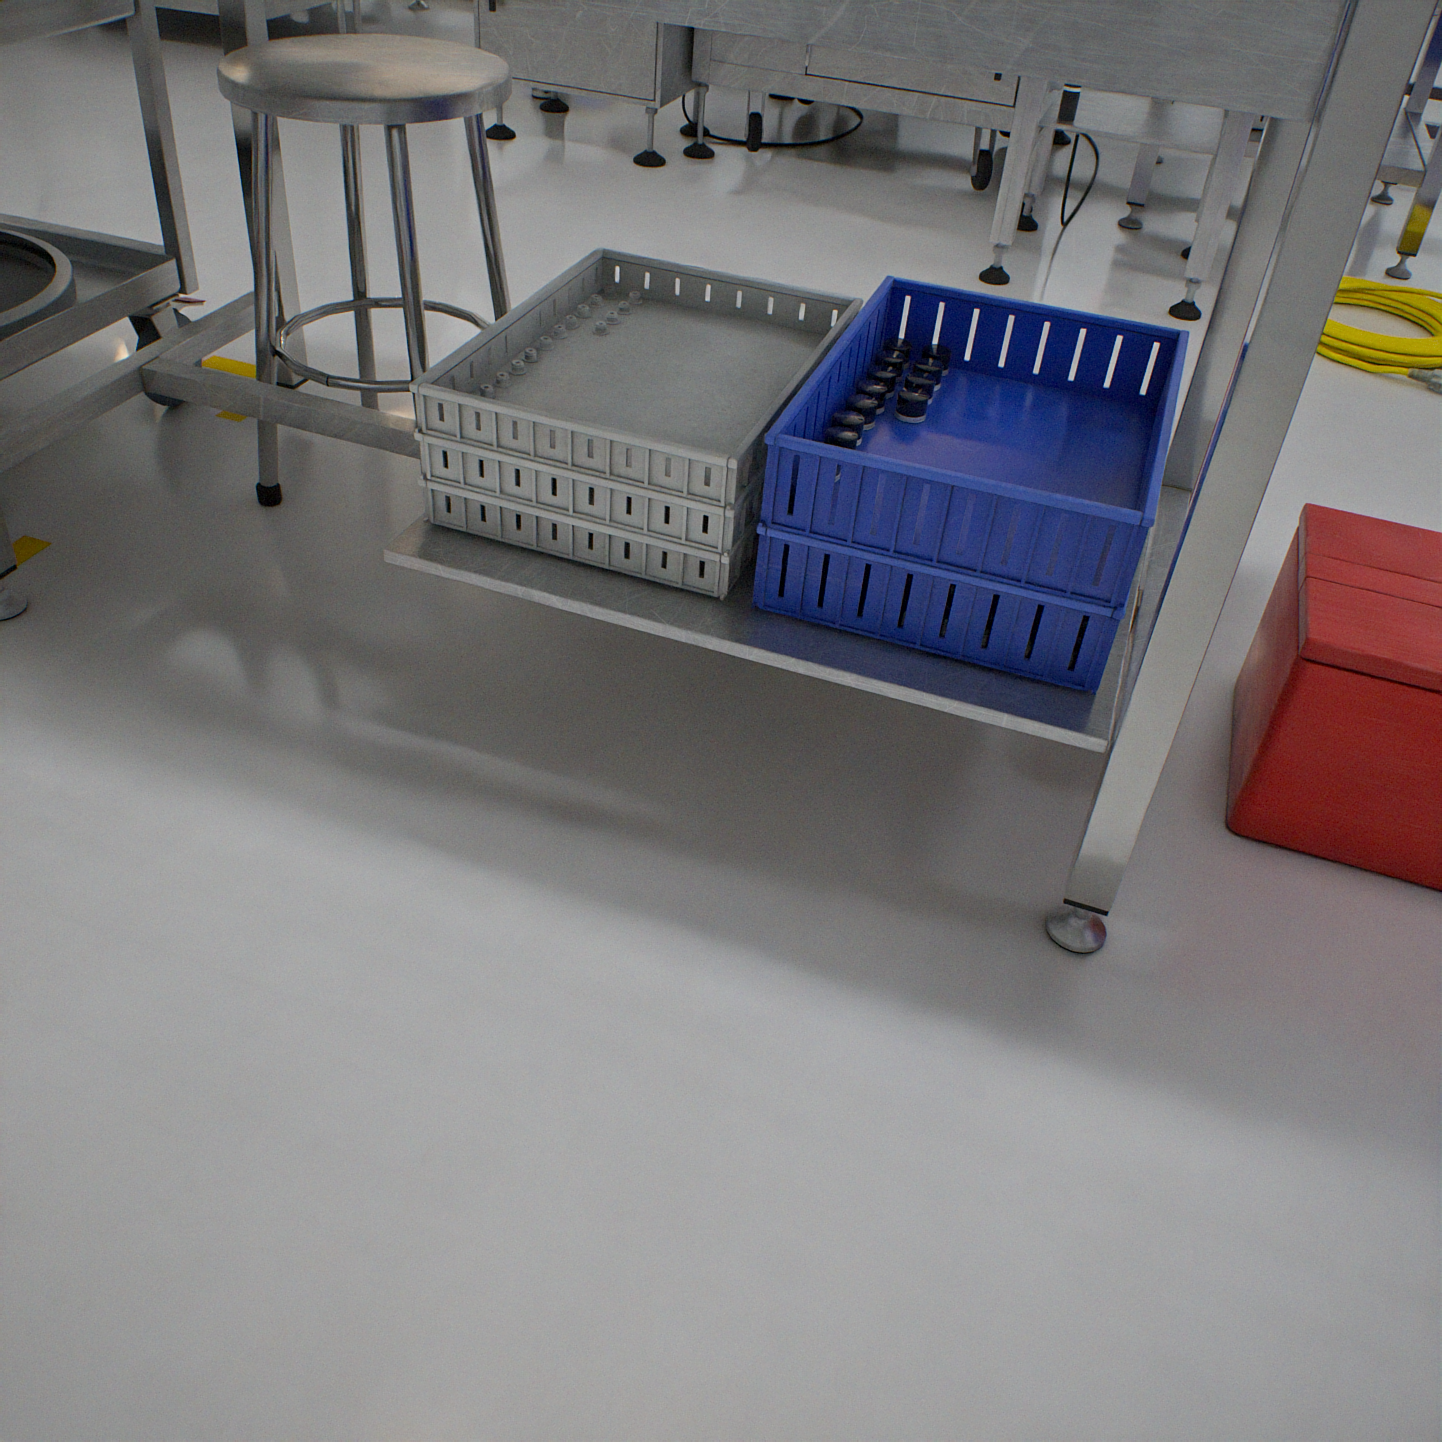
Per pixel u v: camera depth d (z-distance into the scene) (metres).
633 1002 1.012
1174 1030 1.028
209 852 1.110
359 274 1.595
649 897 1.101
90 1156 0.879
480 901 1.085
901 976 1.051
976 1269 0.858
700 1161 0.907
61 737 1.213
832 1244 0.865
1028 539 0.993
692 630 1.086
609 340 1.314
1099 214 2.734
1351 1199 0.917
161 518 1.531
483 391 1.183
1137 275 2.445
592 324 1.344
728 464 1.041
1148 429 1.248
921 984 1.046
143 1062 0.941
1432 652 1.077
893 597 1.063
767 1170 0.905
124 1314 0.795
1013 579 1.015
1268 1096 0.984
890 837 1.181
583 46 2.684
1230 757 1.308
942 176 2.880
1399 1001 1.067
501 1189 0.881
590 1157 0.904
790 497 1.053
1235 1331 0.835
